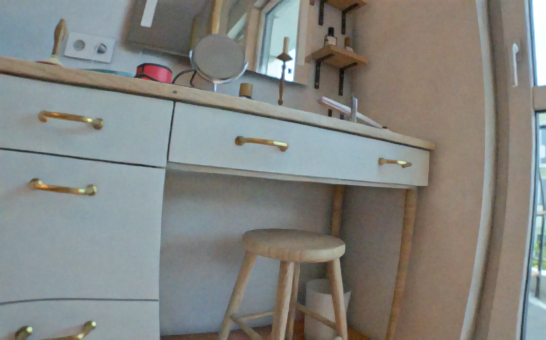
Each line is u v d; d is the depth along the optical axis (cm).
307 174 64.8
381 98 113.6
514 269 66.7
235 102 55.9
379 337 96.1
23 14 70.7
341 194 119.7
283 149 61.1
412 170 82.7
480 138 75.3
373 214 110.5
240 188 105.1
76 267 42.1
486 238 74.8
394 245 99.1
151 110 49.5
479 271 73.3
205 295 97.4
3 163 37.3
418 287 86.7
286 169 62.3
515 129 71.9
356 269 113.9
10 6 69.3
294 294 92.5
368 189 114.7
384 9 114.9
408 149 81.9
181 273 93.7
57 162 41.4
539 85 66.7
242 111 58.2
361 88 124.7
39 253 39.3
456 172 81.5
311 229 119.3
